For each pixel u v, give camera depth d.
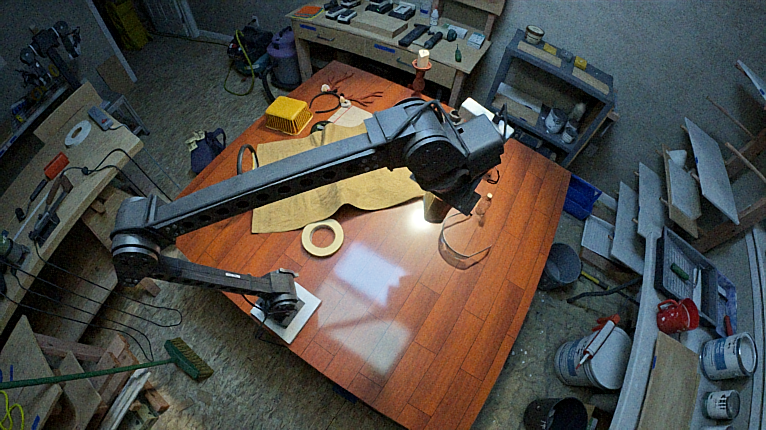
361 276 0.875
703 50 0.806
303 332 0.792
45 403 0.532
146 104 2.342
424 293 0.856
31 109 1.349
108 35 1.976
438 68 1.374
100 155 0.935
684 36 0.833
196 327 1.450
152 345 1.374
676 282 0.831
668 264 0.856
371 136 0.309
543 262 0.908
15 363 0.565
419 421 0.688
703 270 0.846
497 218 0.980
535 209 1.004
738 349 0.550
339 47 1.584
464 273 0.887
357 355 0.769
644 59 1.064
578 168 1.880
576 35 1.219
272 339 1.454
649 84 1.137
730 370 0.564
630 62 1.129
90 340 1.329
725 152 1.029
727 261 0.909
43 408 0.522
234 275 0.546
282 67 2.117
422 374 0.748
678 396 0.608
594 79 1.168
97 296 1.174
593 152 1.699
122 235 0.288
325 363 0.755
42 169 0.901
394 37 1.408
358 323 0.811
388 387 0.730
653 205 1.296
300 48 1.770
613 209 1.907
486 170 0.390
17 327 0.628
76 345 0.923
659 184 1.376
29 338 0.620
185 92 2.396
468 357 0.770
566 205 1.819
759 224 0.761
